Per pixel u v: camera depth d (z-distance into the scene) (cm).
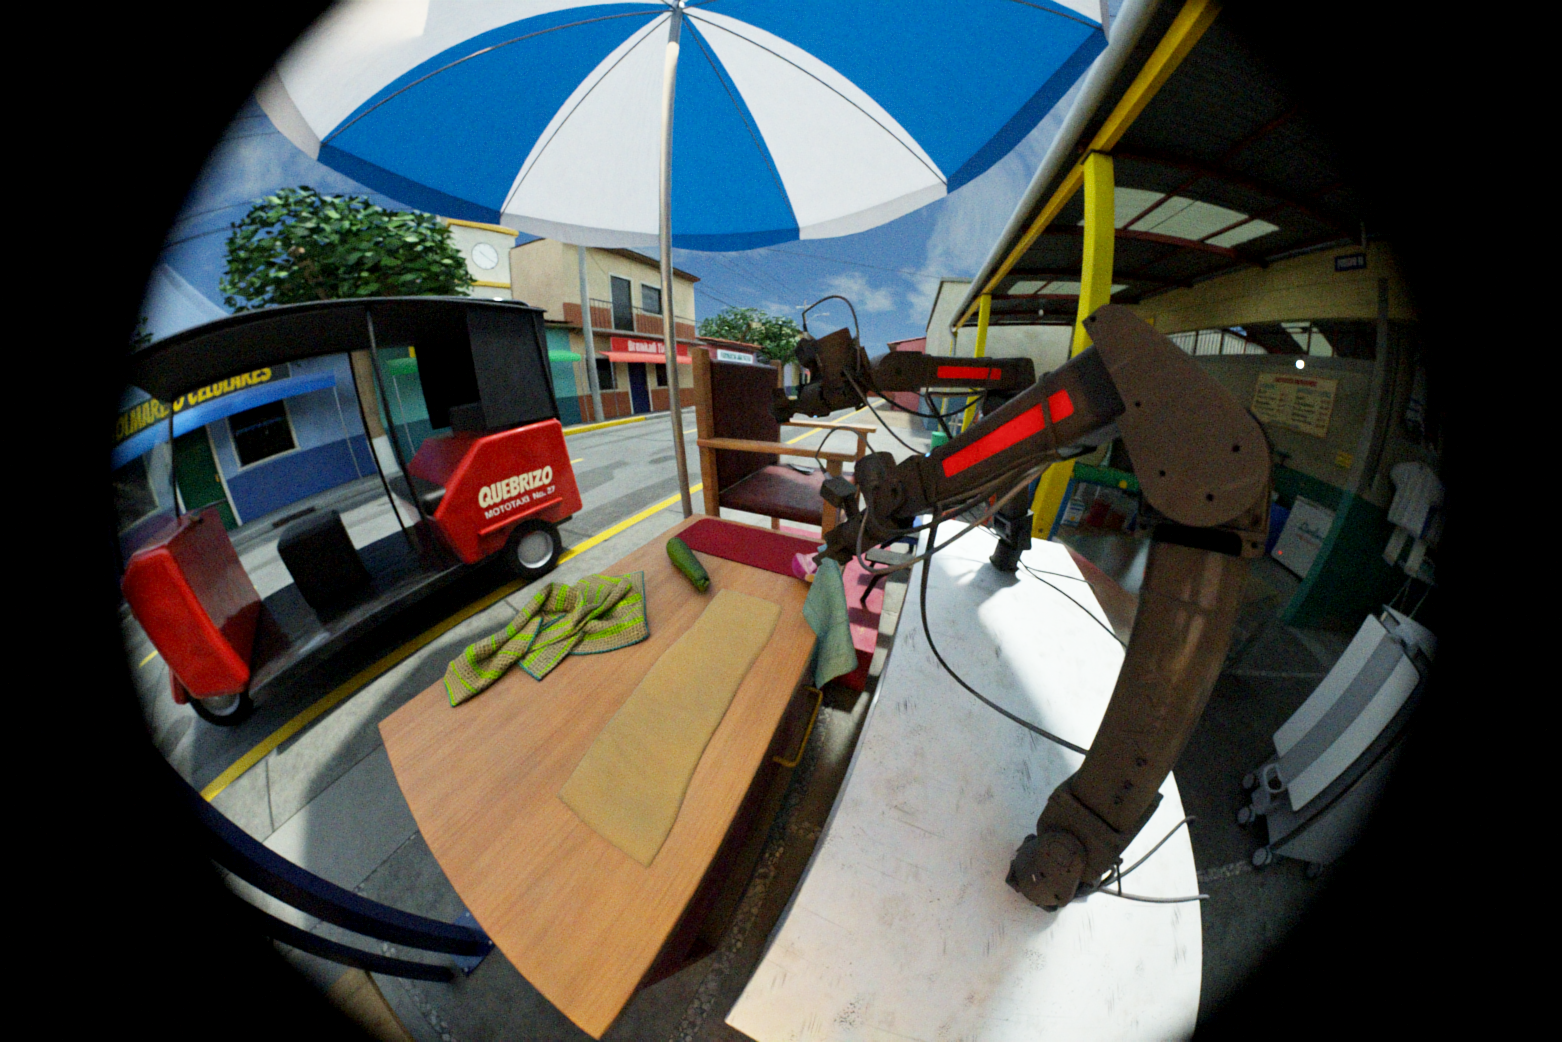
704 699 36.8
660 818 23.0
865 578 137.1
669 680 39.1
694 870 19.0
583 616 45.5
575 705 33.7
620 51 42.4
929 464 26.8
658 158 93.8
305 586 62.2
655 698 36.3
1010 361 40.1
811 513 98.8
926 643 41.9
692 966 32.1
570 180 86.4
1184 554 8.6
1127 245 162.2
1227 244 88.3
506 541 143.4
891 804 22.6
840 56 47.9
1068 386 13.7
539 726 29.9
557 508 174.6
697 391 92.7
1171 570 9.1
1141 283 226.9
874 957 11.0
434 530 120.8
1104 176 72.1
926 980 8.7
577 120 62.7
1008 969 7.7
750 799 31.5
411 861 30.3
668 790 25.7
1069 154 89.9
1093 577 88.8
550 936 10.8
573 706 33.5
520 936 9.8
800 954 11.7
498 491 136.3
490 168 61.2
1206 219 80.2
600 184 94.6
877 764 26.5
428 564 115.8
